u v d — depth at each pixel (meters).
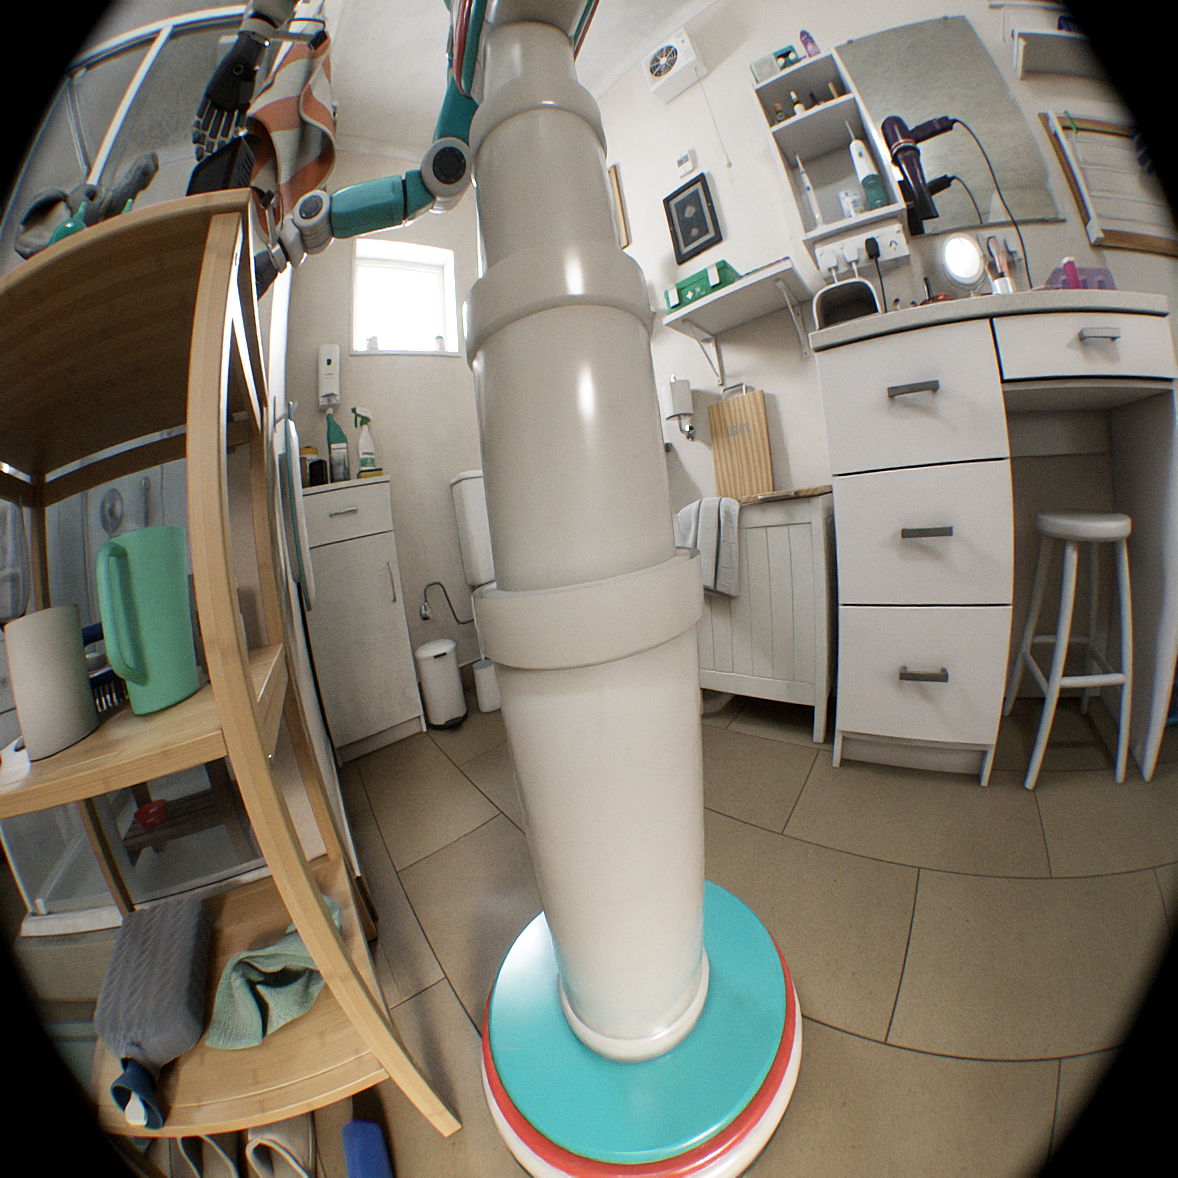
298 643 0.682
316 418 1.270
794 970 0.369
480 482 1.634
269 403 0.475
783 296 0.940
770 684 0.953
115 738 0.120
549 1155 0.160
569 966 0.243
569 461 0.198
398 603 1.288
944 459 0.483
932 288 0.639
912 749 0.619
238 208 0.141
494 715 1.433
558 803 0.213
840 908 0.426
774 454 1.149
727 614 1.035
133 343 0.153
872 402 0.578
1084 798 0.206
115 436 0.227
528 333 0.193
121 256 0.078
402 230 1.463
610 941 0.218
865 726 0.666
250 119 0.270
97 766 0.081
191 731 0.153
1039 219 0.270
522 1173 0.184
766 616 0.943
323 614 1.093
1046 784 0.318
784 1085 0.190
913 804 0.531
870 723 0.657
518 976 0.332
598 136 0.214
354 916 0.374
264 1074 0.129
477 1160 0.193
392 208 0.372
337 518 1.131
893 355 0.524
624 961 0.219
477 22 0.185
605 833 0.208
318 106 0.384
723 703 1.198
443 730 1.354
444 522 1.695
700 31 0.864
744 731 1.013
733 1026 0.237
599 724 0.201
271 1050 0.158
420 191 0.380
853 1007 0.275
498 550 0.229
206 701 0.211
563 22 0.188
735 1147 0.146
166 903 0.213
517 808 0.888
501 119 0.187
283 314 0.779
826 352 0.630
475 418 1.801
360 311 1.488
